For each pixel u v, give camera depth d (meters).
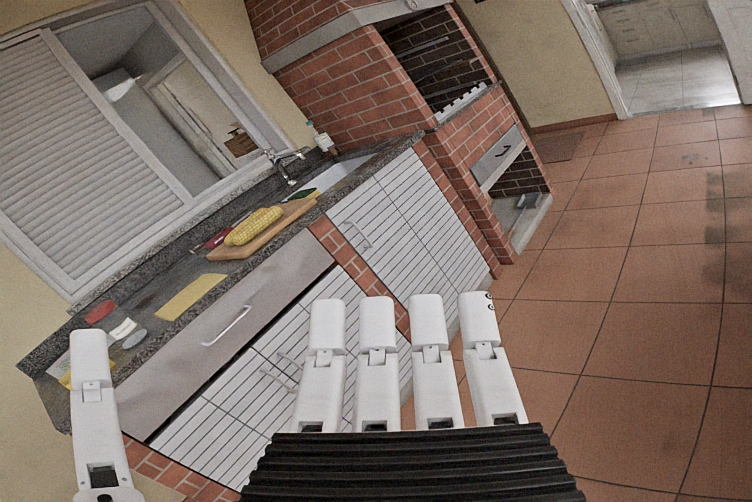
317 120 1.923
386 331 0.175
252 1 1.661
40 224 1.221
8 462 1.011
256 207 1.658
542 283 1.850
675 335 1.280
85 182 1.320
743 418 0.910
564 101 3.231
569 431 1.168
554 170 2.802
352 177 1.409
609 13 4.339
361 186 1.439
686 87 3.143
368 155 1.753
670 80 3.462
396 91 1.600
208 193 1.730
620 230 1.916
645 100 3.257
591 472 1.013
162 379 0.957
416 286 1.610
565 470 0.089
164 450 0.935
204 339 1.043
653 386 1.160
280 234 1.194
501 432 0.110
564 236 2.085
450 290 1.755
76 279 1.290
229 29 1.656
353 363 1.383
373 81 1.609
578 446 1.107
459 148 1.794
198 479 0.983
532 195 2.463
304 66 1.695
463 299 0.183
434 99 2.298
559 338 1.526
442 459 0.098
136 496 0.089
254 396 1.128
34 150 1.189
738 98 2.532
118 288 1.342
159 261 1.448
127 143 1.423
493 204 2.616
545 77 3.142
